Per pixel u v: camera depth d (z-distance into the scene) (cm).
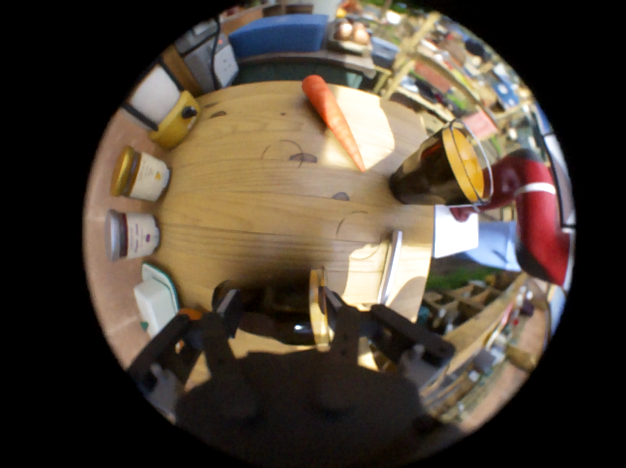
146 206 11.9
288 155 16.3
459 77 36.0
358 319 6.8
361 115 17.6
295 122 16.2
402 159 18.8
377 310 7.6
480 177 8.5
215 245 15.2
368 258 18.3
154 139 7.6
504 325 49.0
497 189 20.1
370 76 110.0
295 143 16.2
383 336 7.3
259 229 16.1
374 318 7.3
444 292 107.3
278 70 19.6
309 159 16.7
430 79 120.2
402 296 19.5
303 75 22.4
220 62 8.1
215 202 15.0
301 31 8.5
